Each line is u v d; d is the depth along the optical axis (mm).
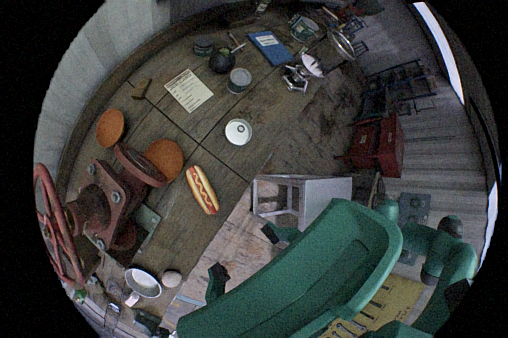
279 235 130
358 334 538
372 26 1431
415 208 1001
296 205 1689
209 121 415
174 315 939
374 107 2547
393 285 711
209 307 73
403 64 1636
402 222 1067
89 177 102
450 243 103
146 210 319
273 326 52
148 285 292
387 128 1377
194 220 397
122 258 152
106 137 242
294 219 1681
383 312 565
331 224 97
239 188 463
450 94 714
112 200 117
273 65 498
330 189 745
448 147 798
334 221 98
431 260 146
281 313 59
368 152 1582
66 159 118
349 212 95
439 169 881
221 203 436
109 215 118
